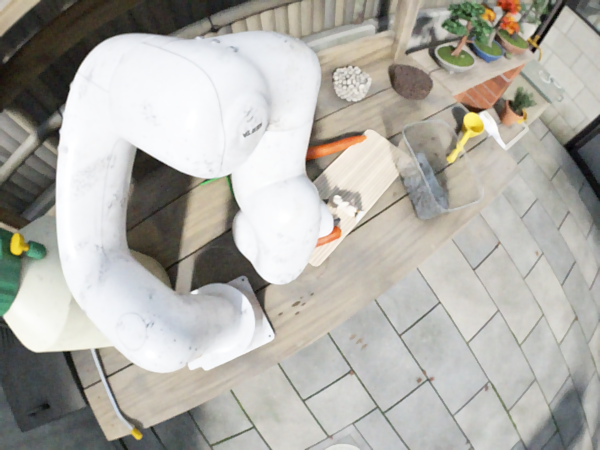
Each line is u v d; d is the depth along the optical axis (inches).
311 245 11.34
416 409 40.91
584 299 45.61
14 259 6.09
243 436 39.59
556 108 59.08
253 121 5.05
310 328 16.84
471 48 30.08
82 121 5.34
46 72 12.75
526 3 40.31
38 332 6.77
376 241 18.90
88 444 29.29
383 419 40.61
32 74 7.81
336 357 45.37
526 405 38.17
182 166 4.86
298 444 39.18
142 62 4.09
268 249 10.22
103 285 7.00
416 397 41.83
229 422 40.65
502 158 21.57
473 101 48.33
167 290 8.33
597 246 50.67
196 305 9.15
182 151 4.43
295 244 10.19
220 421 40.64
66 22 7.28
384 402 41.87
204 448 38.20
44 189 21.18
